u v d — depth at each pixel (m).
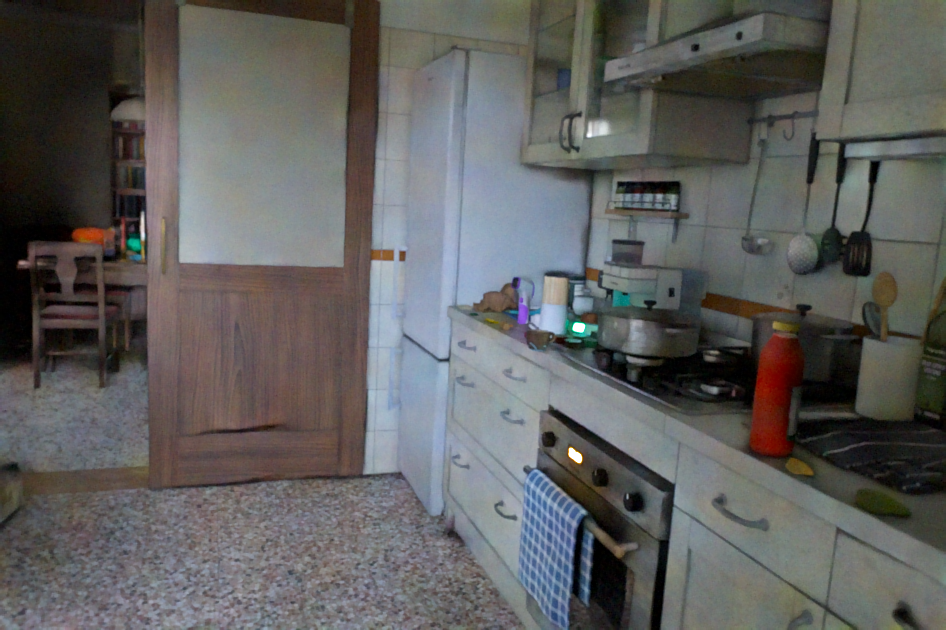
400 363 3.502
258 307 3.223
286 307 3.262
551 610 1.784
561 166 2.864
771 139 2.047
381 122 3.291
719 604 1.372
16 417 4.080
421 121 3.149
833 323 1.645
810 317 1.700
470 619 2.357
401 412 3.462
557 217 2.974
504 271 2.939
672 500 1.499
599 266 2.954
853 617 1.076
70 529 2.808
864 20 1.361
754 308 2.109
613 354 2.045
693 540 1.434
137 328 6.798
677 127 2.039
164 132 2.986
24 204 6.995
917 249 1.622
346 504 3.181
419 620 2.334
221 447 3.263
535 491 1.884
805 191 1.932
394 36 3.249
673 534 1.495
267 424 3.319
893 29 1.303
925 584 0.968
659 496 1.497
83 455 3.573
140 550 2.678
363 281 3.344
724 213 2.234
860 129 1.359
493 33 3.393
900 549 0.978
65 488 3.178
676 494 1.486
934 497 1.110
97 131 7.090
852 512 1.051
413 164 3.271
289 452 3.364
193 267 3.105
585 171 2.980
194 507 3.064
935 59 1.227
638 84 1.952
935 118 1.218
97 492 3.156
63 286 4.615
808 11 1.464
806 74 1.687
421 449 3.130
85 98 7.013
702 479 1.408
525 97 2.813
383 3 3.217
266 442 3.323
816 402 1.630
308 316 3.299
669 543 1.529
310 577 2.558
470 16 3.347
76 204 7.134
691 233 2.387
